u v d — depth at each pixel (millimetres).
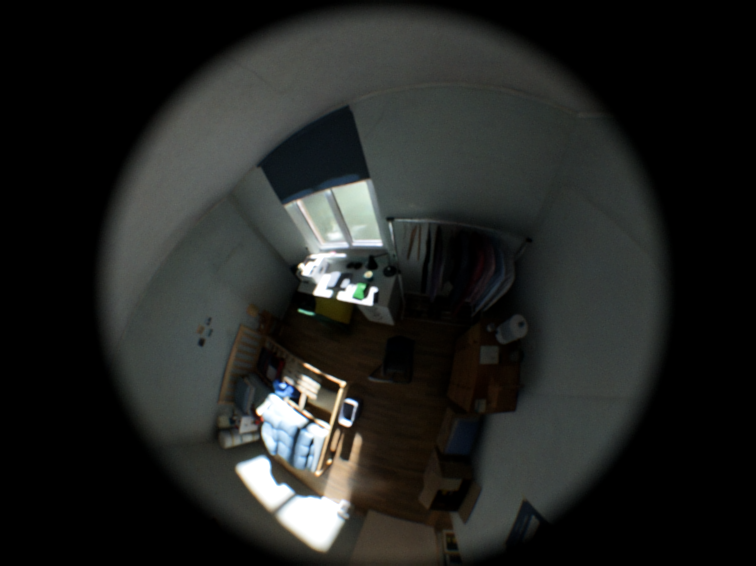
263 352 1861
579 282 297
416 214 1131
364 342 2061
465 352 1211
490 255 799
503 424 556
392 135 570
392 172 836
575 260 320
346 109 387
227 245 1221
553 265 519
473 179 685
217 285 1146
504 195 667
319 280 1849
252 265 1762
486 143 421
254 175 836
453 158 609
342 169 849
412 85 231
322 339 2188
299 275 1835
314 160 770
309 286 1873
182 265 576
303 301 2669
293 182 965
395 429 1268
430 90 243
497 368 682
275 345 1856
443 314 2067
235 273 1450
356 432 1287
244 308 1663
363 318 2280
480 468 411
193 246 689
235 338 1441
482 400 638
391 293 1594
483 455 504
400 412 1409
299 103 215
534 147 265
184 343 562
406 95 300
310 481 677
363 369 1835
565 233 371
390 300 1634
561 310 426
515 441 339
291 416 1127
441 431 1085
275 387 1425
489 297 991
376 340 2049
